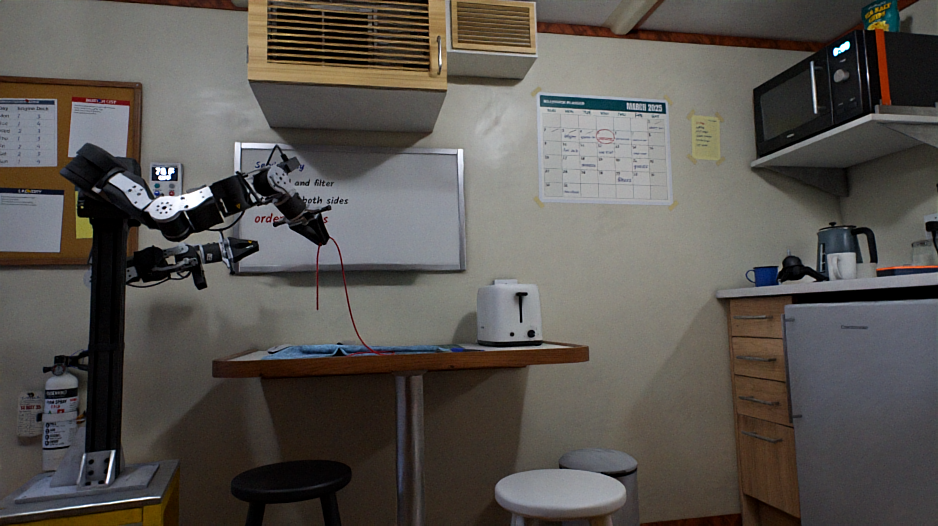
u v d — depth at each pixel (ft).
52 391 5.570
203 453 6.051
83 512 3.852
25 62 6.088
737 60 7.782
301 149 6.493
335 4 5.448
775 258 7.598
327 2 5.952
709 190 7.508
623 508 5.739
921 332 4.678
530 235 6.977
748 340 6.961
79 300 5.967
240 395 6.175
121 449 4.579
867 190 7.459
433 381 6.583
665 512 6.965
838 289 5.483
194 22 6.460
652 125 7.436
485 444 6.627
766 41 7.869
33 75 6.090
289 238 6.389
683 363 7.200
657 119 7.458
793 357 6.060
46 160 5.991
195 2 6.458
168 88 6.338
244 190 4.123
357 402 6.400
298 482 4.567
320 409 6.317
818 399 5.735
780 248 7.628
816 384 5.758
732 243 7.497
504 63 6.681
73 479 4.259
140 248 6.126
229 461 6.091
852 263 6.065
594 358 6.982
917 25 6.781
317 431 6.289
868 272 6.403
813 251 7.720
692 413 7.158
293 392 6.281
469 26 6.387
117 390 4.414
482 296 6.111
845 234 6.909
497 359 4.677
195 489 6.003
